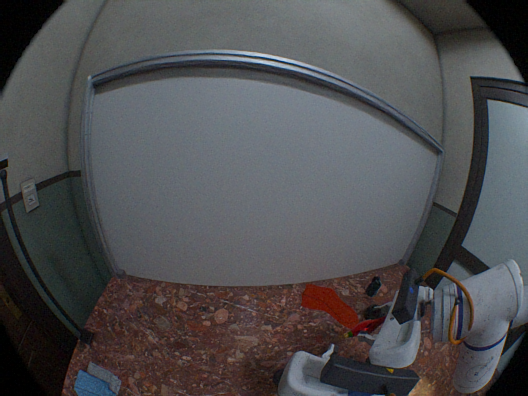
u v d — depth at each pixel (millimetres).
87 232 519
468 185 490
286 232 630
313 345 447
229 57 331
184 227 550
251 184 534
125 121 366
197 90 387
